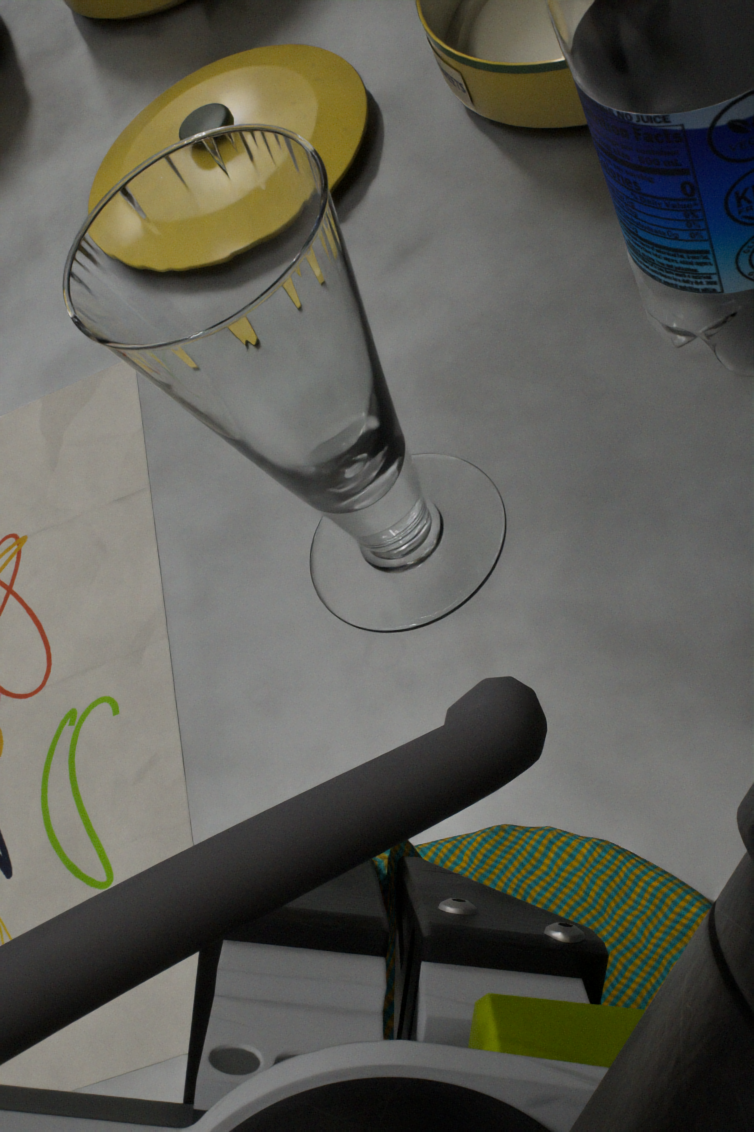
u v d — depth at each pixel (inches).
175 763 17.49
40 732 18.65
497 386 18.67
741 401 16.98
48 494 21.09
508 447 18.05
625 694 15.53
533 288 19.35
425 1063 5.70
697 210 14.48
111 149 24.66
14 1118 5.87
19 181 26.03
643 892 14.09
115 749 17.99
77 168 25.48
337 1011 6.80
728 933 2.34
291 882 2.57
